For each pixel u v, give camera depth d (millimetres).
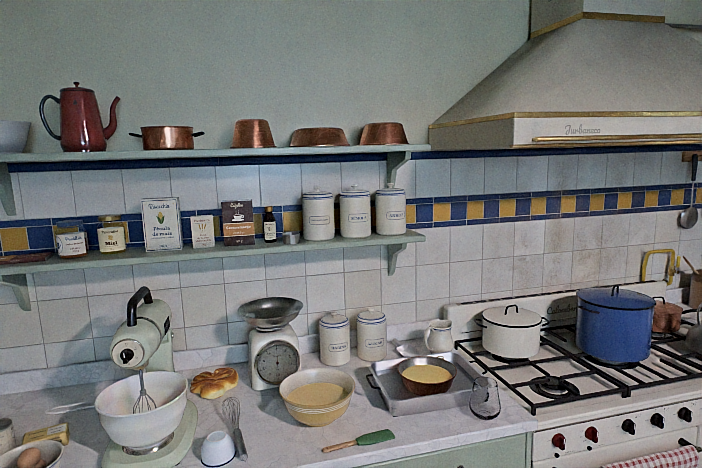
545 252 1989
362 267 1783
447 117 1665
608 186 2016
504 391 1514
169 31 1486
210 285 1647
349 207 1583
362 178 1724
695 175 2086
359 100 1680
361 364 1652
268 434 1253
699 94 1426
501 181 1877
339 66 1642
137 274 1576
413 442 1202
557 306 1942
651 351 1777
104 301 1563
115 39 1451
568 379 1581
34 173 1448
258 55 1566
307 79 1621
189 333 1654
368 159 1711
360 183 1725
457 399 1345
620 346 1599
